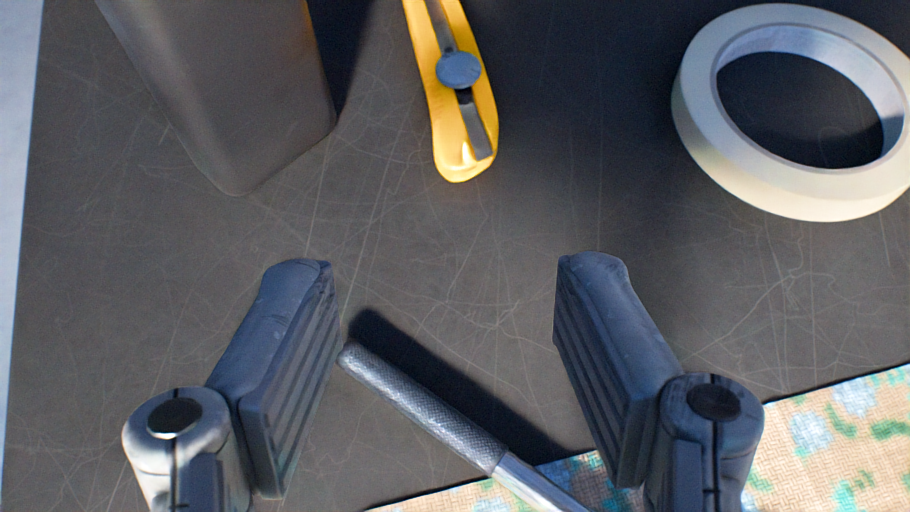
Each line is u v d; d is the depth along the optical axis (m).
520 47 0.299
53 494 0.207
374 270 0.245
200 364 0.228
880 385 0.222
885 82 0.273
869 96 0.284
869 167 0.248
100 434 0.217
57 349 0.231
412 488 0.208
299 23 0.219
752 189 0.252
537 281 0.243
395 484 0.209
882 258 0.247
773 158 0.250
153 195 0.262
